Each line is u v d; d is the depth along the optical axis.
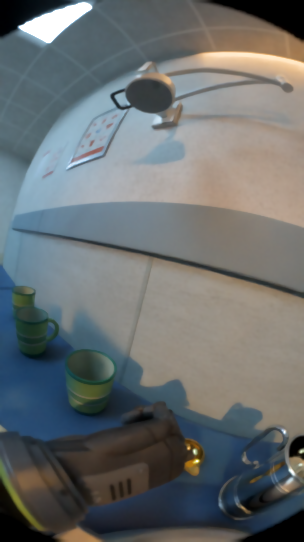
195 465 0.103
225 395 0.311
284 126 0.224
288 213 0.264
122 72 0.632
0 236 2.456
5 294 0.543
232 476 0.084
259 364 0.283
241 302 0.320
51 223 0.689
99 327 0.517
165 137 0.427
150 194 0.444
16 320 0.273
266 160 0.279
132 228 0.441
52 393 0.222
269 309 0.286
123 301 0.472
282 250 0.260
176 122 0.407
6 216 2.448
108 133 0.572
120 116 0.541
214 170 0.352
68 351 0.380
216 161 0.348
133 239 0.438
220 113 0.327
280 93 0.180
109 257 0.506
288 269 0.253
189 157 0.386
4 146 1.645
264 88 0.210
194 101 0.369
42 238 0.774
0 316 0.381
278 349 0.264
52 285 0.682
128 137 0.510
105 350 0.503
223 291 0.341
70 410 0.200
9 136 1.391
